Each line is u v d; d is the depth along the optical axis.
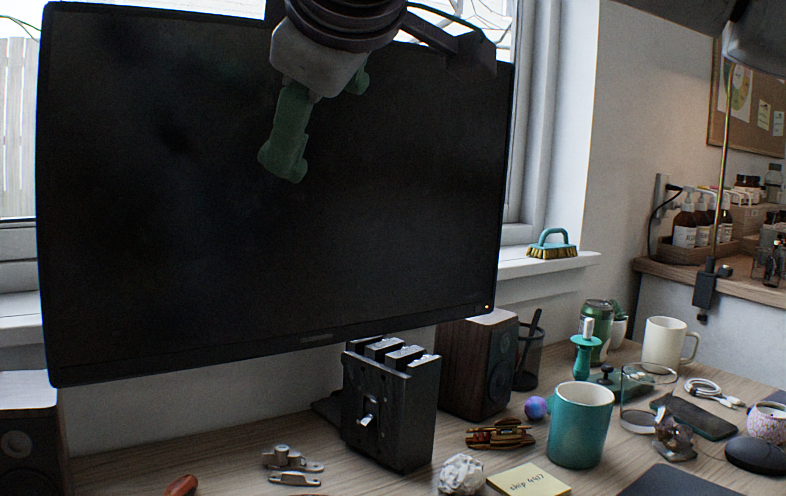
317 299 0.615
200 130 0.505
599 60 1.213
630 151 1.348
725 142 1.206
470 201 0.726
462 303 0.750
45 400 0.501
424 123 0.659
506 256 1.167
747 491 0.678
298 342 0.608
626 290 1.449
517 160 1.313
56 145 0.430
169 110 0.484
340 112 0.590
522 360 0.992
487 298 0.778
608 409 0.741
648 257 1.426
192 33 0.482
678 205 1.431
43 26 0.403
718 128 1.634
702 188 1.418
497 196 0.754
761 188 1.769
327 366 0.918
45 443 0.488
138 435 0.741
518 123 1.294
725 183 1.760
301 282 0.599
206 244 0.529
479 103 0.706
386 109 0.624
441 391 0.909
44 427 0.486
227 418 0.824
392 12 0.308
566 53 1.263
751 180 1.623
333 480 0.703
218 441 0.765
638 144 1.366
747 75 1.739
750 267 1.385
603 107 1.249
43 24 0.403
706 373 1.101
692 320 1.310
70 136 0.436
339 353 0.928
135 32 0.451
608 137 1.279
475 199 0.730
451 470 0.679
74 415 0.681
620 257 1.400
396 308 0.684
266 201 0.559
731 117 1.690
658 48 1.363
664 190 1.449
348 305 0.641
